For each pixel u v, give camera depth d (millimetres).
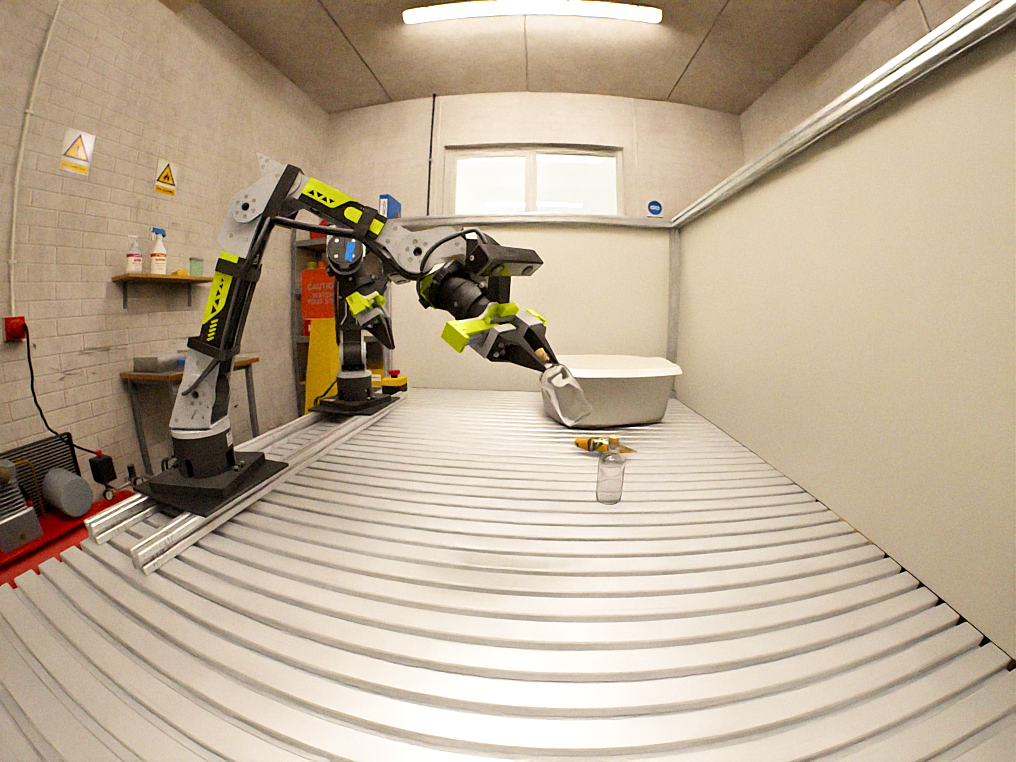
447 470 628
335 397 926
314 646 236
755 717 162
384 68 2160
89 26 547
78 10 471
